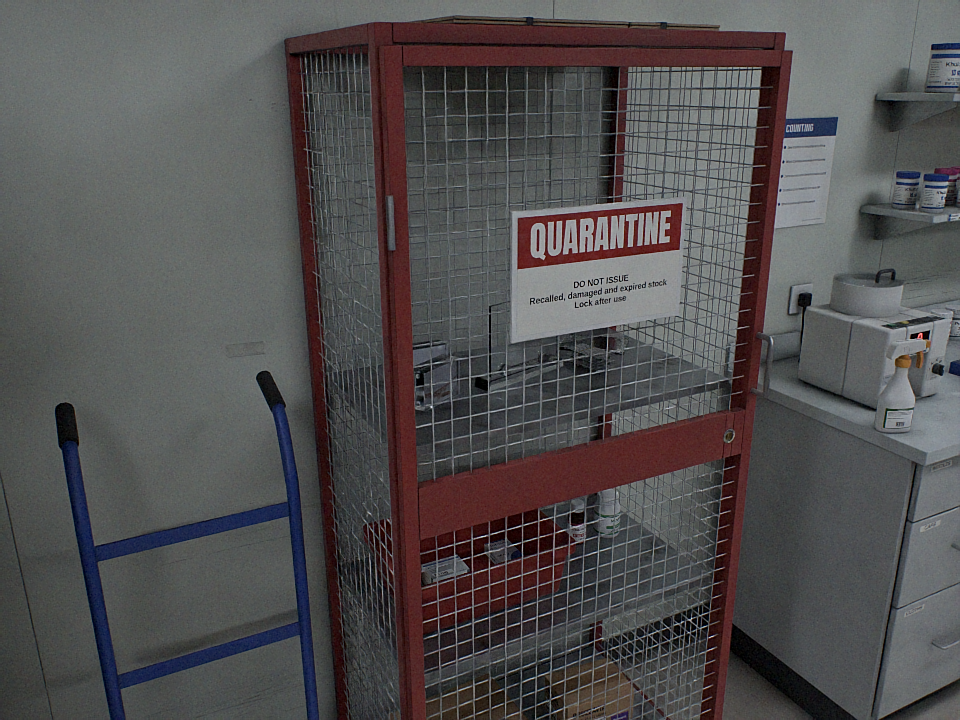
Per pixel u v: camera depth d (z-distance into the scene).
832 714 2.229
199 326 1.654
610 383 1.707
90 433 1.615
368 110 1.672
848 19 2.222
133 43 1.461
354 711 1.965
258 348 1.723
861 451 2.012
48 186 1.463
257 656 1.930
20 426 1.552
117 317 1.578
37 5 1.381
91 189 1.495
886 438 1.931
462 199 1.843
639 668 2.495
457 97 1.770
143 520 1.713
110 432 1.632
